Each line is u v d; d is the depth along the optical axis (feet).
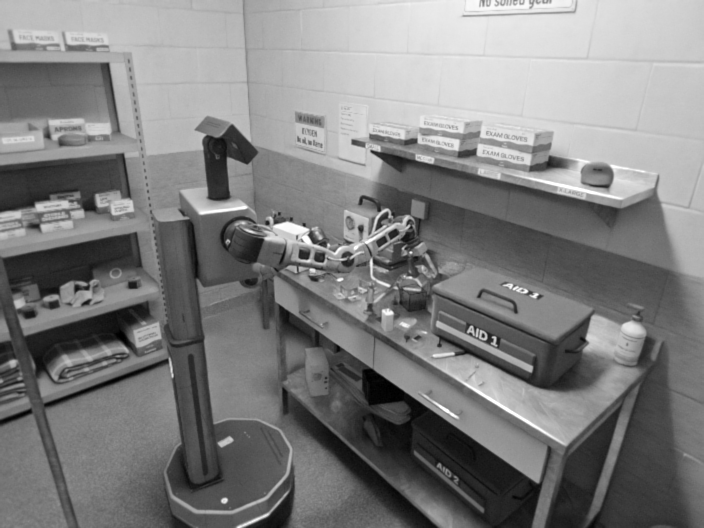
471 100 6.436
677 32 4.567
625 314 5.584
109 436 8.148
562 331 4.746
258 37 9.842
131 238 9.999
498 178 5.495
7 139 7.101
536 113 5.800
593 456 6.341
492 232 6.689
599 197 4.699
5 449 7.829
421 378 5.474
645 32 4.761
